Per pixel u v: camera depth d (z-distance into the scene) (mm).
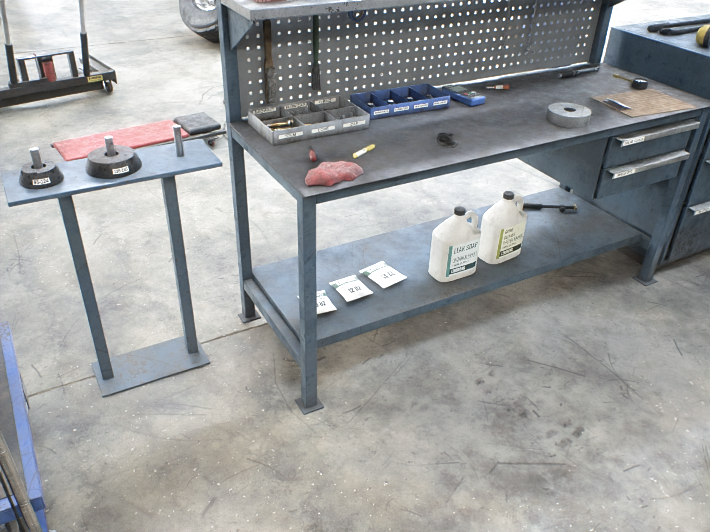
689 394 2444
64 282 2933
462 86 2666
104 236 3270
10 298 2823
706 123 2709
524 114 2415
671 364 2582
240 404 2339
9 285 2902
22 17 6898
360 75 2464
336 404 2352
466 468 2130
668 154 2628
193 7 6146
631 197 3134
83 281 2173
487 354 2602
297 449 2176
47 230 3303
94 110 4709
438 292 2566
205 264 3085
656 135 2474
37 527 1627
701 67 2668
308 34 2281
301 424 2268
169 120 4307
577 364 2567
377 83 2518
